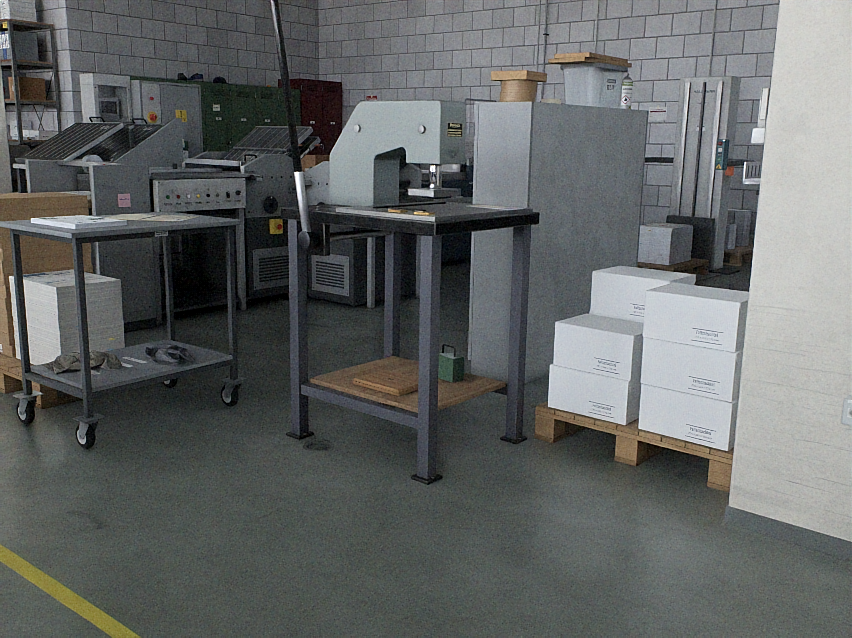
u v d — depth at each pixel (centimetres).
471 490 290.0
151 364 349.8
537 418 339.5
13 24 1000.5
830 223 237.0
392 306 368.1
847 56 228.5
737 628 211.6
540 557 244.6
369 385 322.7
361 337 508.0
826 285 240.1
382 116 313.0
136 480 293.5
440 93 1147.2
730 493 267.4
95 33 1015.8
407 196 632.3
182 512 269.3
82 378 314.2
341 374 341.0
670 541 256.3
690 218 788.1
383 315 572.1
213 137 1100.1
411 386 318.6
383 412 305.7
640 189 482.2
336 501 279.2
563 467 312.1
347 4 1230.5
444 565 238.9
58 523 260.8
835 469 246.0
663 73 946.3
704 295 297.3
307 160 991.5
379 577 231.8
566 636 206.3
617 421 319.2
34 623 208.3
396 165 329.3
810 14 232.7
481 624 210.5
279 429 346.4
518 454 324.0
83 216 338.3
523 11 1047.5
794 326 247.2
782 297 248.1
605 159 446.3
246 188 570.5
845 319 238.2
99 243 487.6
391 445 330.7
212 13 1132.7
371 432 344.9
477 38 1096.2
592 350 322.4
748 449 261.4
